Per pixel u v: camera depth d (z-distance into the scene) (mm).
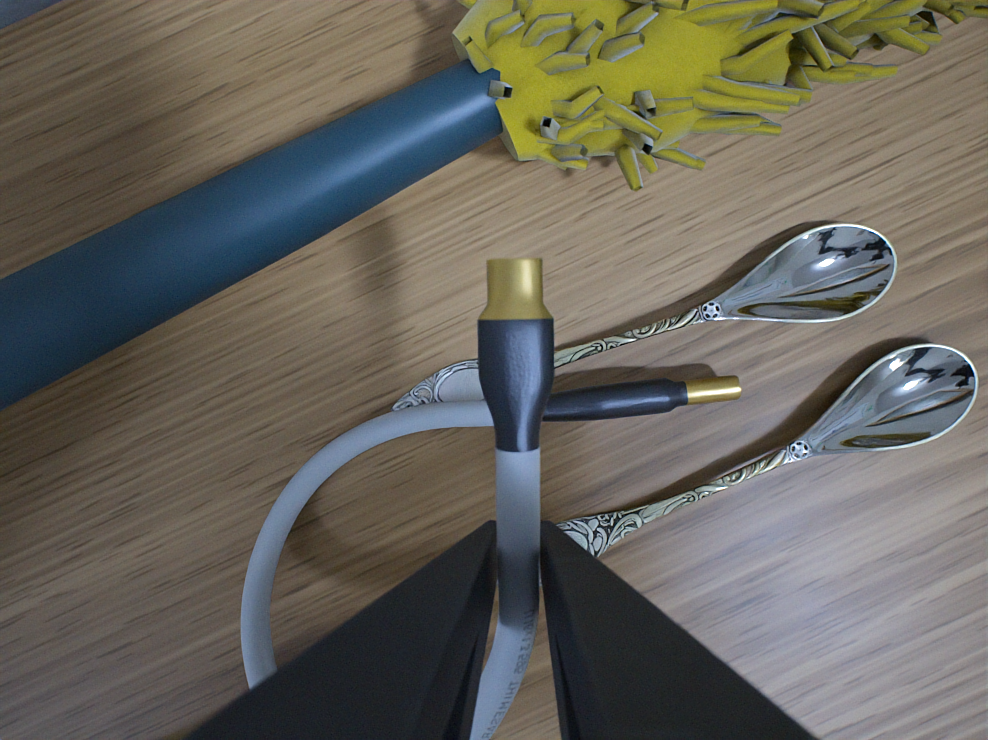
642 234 163
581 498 162
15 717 161
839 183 163
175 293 131
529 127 134
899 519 161
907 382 161
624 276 163
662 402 149
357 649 68
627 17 125
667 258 163
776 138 164
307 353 163
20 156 165
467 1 138
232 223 128
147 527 162
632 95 130
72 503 162
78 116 165
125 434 163
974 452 161
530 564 95
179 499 162
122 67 165
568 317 163
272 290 163
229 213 128
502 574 96
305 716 58
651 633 71
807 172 163
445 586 82
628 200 163
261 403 163
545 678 160
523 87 132
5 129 165
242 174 130
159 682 161
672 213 163
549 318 88
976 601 160
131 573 162
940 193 163
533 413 90
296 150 130
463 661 80
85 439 163
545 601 101
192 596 161
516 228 163
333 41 165
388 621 74
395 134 131
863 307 157
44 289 126
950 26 164
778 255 158
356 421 162
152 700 161
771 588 161
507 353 88
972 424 161
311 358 163
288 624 161
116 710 161
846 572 161
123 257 126
